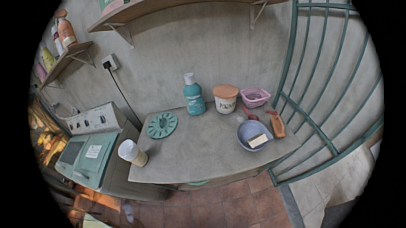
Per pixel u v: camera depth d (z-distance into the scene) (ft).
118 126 1.493
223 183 2.218
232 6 1.057
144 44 1.242
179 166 1.152
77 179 0.617
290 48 1.319
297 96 1.576
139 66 1.446
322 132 0.975
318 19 0.631
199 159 1.211
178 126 1.695
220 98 1.543
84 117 1.358
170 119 1.831
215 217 1.913
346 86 0.529
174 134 1.569
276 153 1.089
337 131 0.746
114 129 1.528
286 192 1.993
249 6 1.052
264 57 1.664
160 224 1.698
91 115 1.373
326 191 1.348
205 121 1.717
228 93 1.577
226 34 1.351
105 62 1.068
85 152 1.035
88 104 1.605
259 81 2.020
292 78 1.617
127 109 1.959
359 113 0.400
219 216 1.925
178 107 2.161
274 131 1.306
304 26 0.927
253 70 1.831
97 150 1.098
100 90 1.501
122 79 1.507
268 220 1.519
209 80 1.858
